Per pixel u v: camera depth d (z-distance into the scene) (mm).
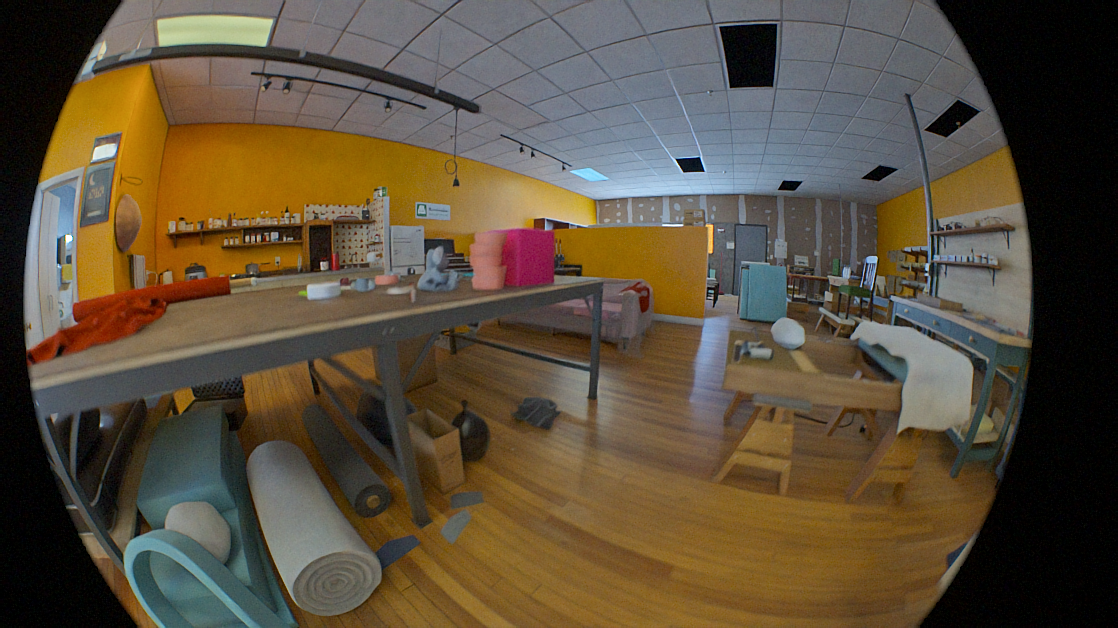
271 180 2819
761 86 2066
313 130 3125
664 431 1587
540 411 1778
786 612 345
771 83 1942
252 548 497
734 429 1485
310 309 825
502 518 1014
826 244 5596
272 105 2203
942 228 744
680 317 4323
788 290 4932
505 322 4582
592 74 2566
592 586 683
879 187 3186
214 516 394
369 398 1455
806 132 2637
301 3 1003
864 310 3244
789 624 295
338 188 3629
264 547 593
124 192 746
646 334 3778
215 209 2260
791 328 1118
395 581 658
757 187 5980
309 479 782
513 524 983
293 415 1589
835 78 1333
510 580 721
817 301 5969
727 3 1139
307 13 1134
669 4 1354
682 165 5379
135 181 910
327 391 1545
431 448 1100
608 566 759
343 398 1940
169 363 329
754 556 630
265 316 701
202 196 2072
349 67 1314
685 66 2143
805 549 547
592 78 2647
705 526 852
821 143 2740
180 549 187
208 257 2277
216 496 508
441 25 1729
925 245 2201
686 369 2517
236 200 2478
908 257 2911
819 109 1979
